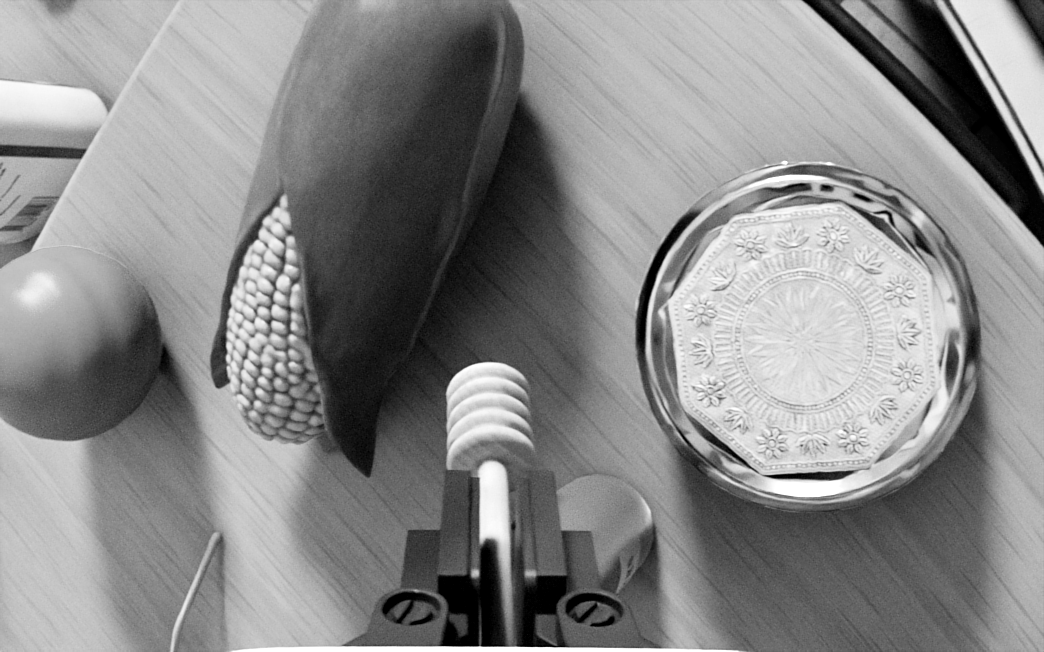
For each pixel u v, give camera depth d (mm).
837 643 261
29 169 413
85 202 325
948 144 213
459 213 234
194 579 337
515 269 268
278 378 253
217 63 287
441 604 159
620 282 257
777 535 259
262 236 234
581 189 254
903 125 213
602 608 160
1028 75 729
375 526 314
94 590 378
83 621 387
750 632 271
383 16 204
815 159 225
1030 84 731
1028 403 220
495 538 203
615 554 237
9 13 457
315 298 235
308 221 225
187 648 366
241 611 348
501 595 193
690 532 270
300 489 322
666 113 237
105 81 445
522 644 171
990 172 297
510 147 258
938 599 245
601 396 269
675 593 277
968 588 240
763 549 262
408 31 205
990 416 226
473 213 243
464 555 166
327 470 315
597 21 237
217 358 275
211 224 306
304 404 258
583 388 271
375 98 211
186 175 304
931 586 245
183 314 321
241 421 324
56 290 276
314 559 328
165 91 298
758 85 225
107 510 363
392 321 249
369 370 255
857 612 256
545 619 164
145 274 323
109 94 446
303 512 324
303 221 225
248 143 291
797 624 264
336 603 329
